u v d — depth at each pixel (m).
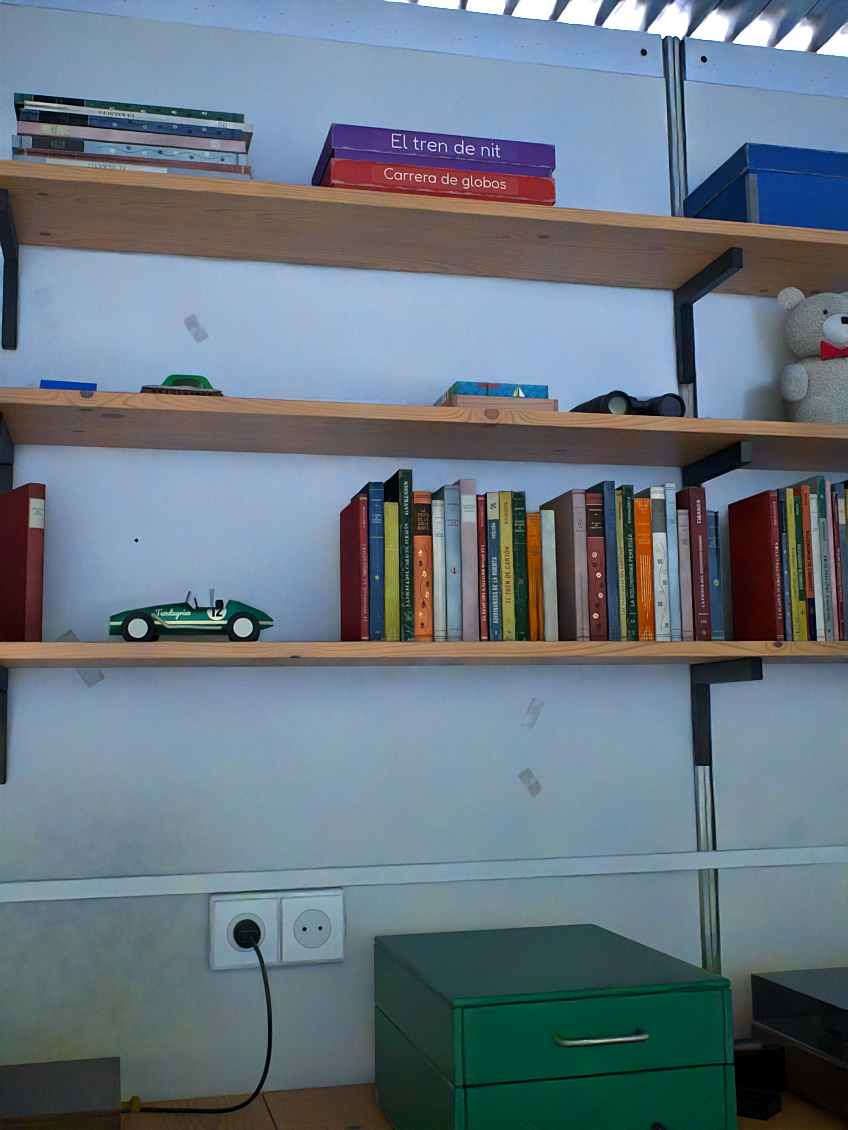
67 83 1.814
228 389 1.815
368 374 1.868
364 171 1.672
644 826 1.883
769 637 1.763
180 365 1.803
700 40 2.071
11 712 1.691
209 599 1.772
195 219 1.683
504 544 1.658
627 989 1.304
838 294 1.923
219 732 1.753
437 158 1.706
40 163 1.550
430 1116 1.340
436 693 1.833
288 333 1.847
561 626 1.735
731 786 1.925
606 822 1.870
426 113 1.942
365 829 1.784
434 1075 1.326
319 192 1.631
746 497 1.991
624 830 1.875
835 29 2.068
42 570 1.570
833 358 1.912
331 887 1.757
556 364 1.942
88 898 1.670
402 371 1.881
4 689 1.634
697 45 2.069
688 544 1.728
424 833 1.804
